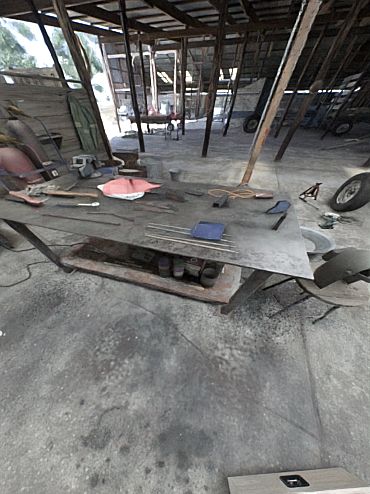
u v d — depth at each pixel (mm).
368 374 896
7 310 1188
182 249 592
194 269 1071
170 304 1217
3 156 1457
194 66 14769
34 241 1070
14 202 888
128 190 938
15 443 720
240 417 776
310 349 989
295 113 8663
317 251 1451
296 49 1553
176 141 6612
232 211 800
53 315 1158
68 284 1358
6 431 746
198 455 692
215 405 807
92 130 2567
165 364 936
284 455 691
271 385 863
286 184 3016
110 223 713
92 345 1012
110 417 778
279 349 990
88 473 660
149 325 1102
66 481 646
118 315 1155
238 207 831
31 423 765
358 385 861
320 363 935
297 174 3439
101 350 991
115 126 11391
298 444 713
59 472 662
